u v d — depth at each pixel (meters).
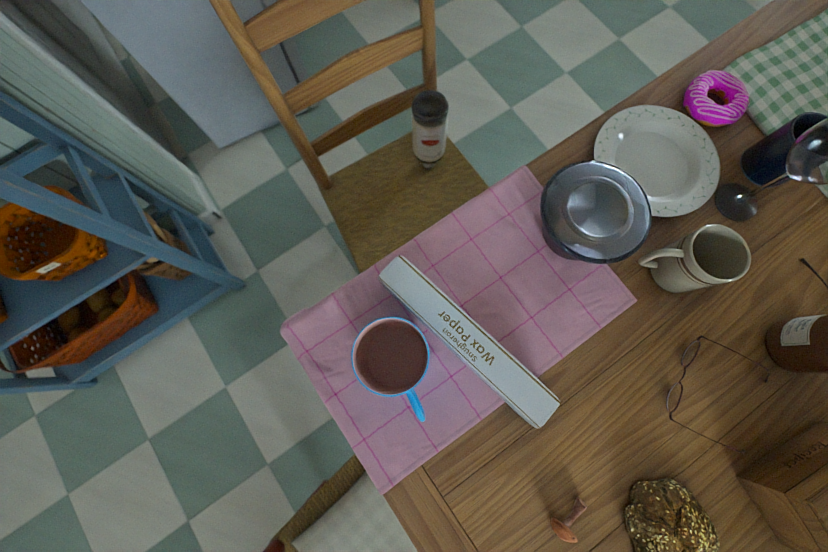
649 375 0.545
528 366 0.551
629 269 0.584
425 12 0.683
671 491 0.486
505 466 0.520
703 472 0.513
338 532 0.741
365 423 0.536
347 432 0.532
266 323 1.328
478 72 1.564
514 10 1.638
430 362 0.555
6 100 0.698
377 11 1.651
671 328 0.561
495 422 0.534
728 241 0.510
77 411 1.268
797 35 0.680
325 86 0.711
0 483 1.216
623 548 0.494
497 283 0.582
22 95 0.743
